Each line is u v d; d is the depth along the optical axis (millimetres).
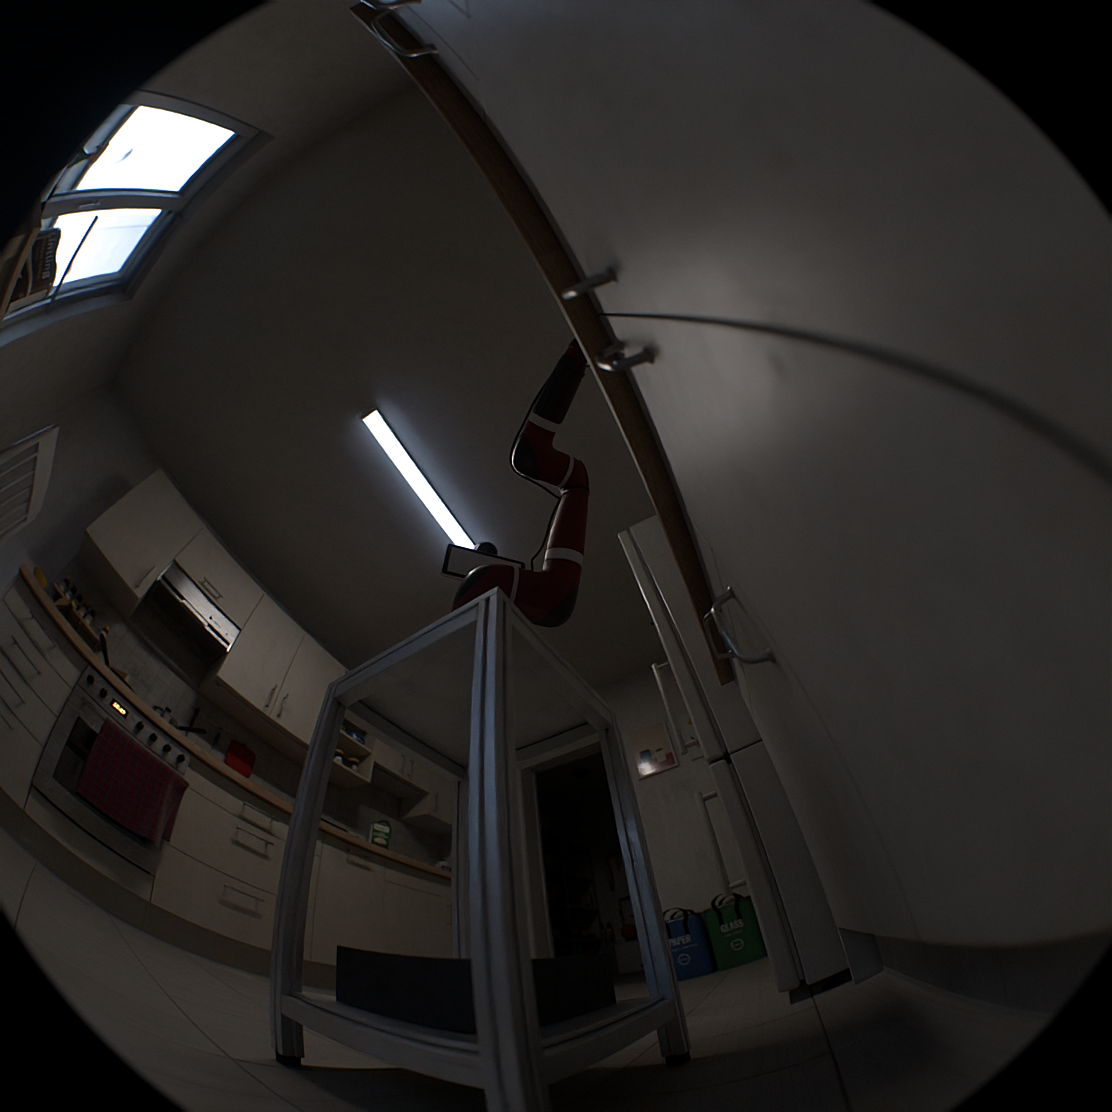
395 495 2280
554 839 4144
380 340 1732
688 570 795
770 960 525
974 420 65
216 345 1482
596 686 3554
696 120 78
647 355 369
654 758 2821
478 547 1280
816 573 235
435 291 1629
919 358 75
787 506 238
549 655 726
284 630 2218
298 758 2106
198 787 1059
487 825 357
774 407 189
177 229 763
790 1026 304
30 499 336
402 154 1104
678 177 121
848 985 372
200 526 1778
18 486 577
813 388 143
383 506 2309
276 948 318
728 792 872
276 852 1246
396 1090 186
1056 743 50
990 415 58
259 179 897
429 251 1491
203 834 960
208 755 1161
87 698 693
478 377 1943
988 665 88
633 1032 280
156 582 1409
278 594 2574
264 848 1202
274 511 2193
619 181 171
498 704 481
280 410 1832
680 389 341
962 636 102
